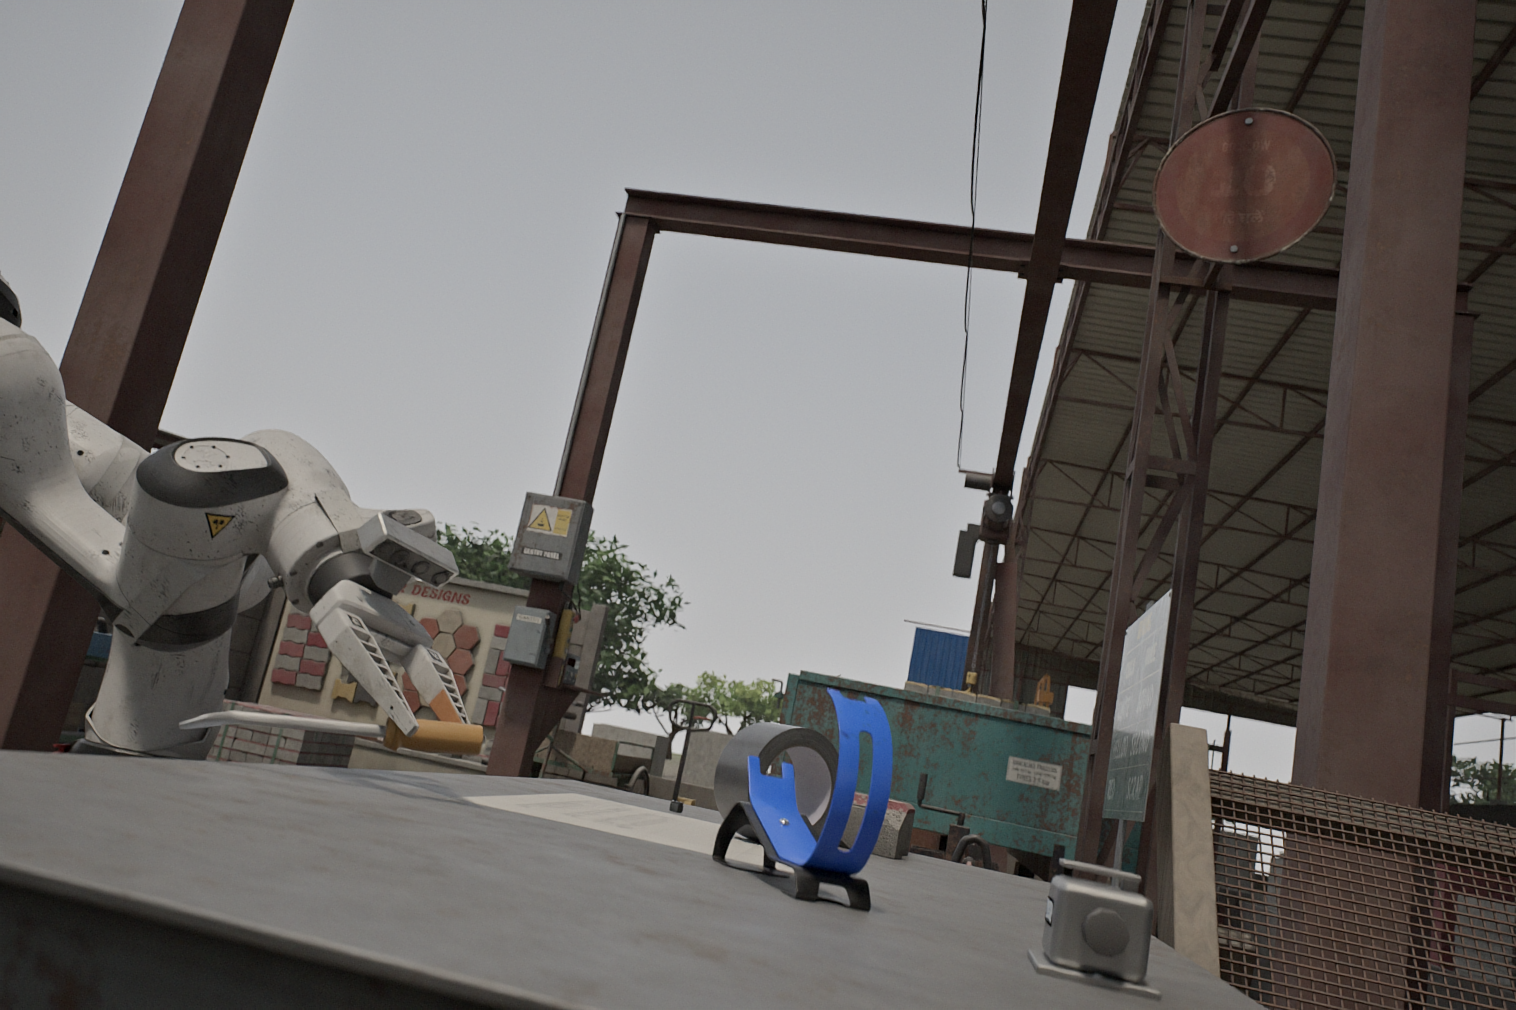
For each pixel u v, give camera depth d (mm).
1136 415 4696
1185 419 4452
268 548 1005
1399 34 2314
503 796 1065
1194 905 1150
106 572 1022
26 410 1024
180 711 1152
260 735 6677
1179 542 4552
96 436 1198
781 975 444
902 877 1080
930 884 1065
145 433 2662
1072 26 3612
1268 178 4090
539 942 411
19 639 2450
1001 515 8483
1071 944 611
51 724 2523
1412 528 2089
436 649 10021
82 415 1215
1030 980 570
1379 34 2357
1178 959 836
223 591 1015
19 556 2497
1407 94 2282
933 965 553
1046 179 4507
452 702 940
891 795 4703
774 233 6068
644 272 6235
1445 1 2316
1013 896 1132
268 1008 364
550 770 9966
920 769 4710
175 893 370
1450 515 5220
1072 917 614
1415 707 2019
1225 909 8902
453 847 626
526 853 667
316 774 901
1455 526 5206
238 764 852
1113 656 4281
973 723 4722
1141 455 4440
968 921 797
